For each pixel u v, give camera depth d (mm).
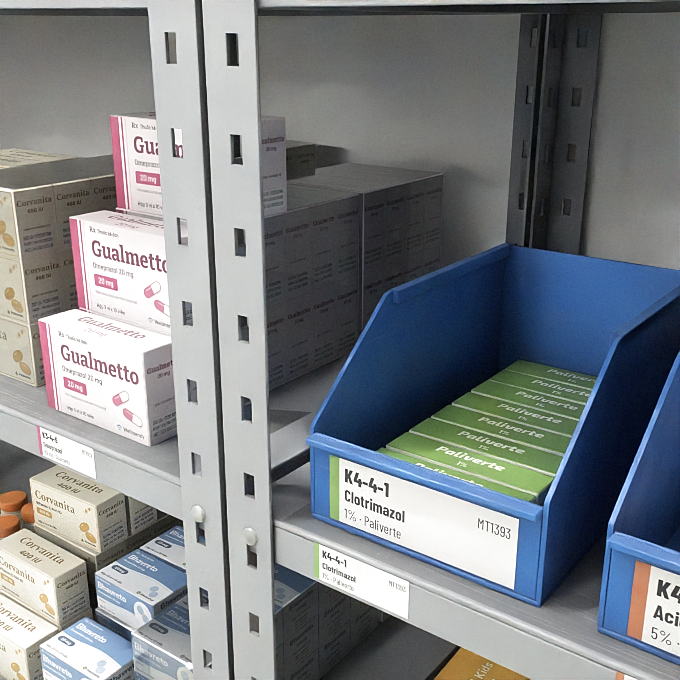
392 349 573
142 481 610
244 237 517
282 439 643
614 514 421
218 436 544
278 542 541
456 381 657
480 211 911
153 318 648
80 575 870
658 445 452
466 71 879
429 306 601
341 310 787
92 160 827
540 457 532
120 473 623
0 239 706
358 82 958
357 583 509
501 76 859
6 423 698
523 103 839
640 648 428
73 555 880
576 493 467
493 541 462
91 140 1251
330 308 772
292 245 713
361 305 812
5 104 1347
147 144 671
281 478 588
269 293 701
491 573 469
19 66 1302
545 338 678
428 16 888
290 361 741
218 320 514
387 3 397
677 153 780
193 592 602
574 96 821
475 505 463
